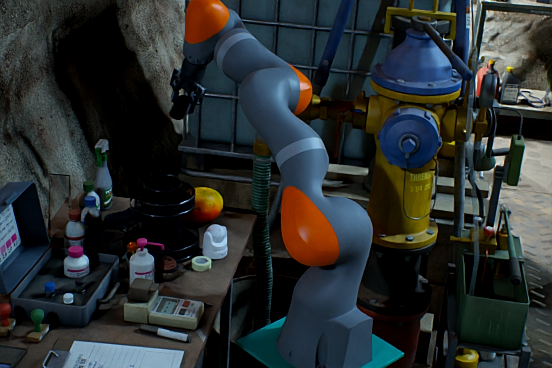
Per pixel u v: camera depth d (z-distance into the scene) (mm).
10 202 2263
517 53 6120
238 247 2655
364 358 2357
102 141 2760
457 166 3233
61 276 2376
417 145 2657
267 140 2355
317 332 2311
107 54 4618
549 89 5822
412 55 2711
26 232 2462
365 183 3675
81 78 4277
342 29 3462
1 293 2229
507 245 2757
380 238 2911
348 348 2285
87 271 2393
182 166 4245
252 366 2984
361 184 3797
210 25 2623
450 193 3760
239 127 4125
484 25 6081
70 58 4240
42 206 3652
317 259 2210
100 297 2314
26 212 2436
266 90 2344
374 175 2926
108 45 4661
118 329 2235
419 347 3430
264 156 2971
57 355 2103
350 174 3799
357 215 2240
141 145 4698
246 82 2366
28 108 3801
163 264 2442
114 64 4671
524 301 2725
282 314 3423
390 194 2877
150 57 5121
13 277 2310
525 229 4566
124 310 2252
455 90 2726
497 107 2969
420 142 2659
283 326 2433
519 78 6141
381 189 2895
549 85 5728
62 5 4180
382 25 3824
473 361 3087
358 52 3889
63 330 2218
